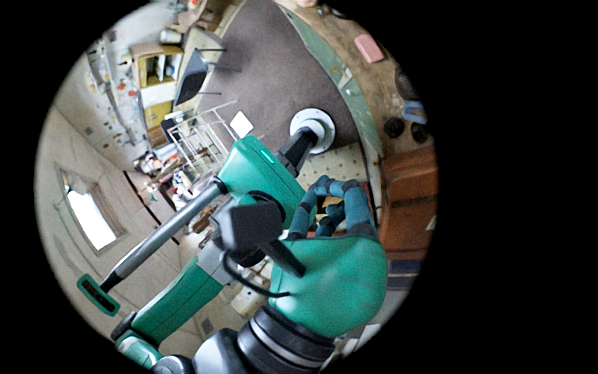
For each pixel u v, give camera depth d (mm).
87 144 1221
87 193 1097
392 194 148
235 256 214
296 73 683
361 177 800
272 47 600
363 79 126
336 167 980
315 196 121
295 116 957
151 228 2969
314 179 1270
